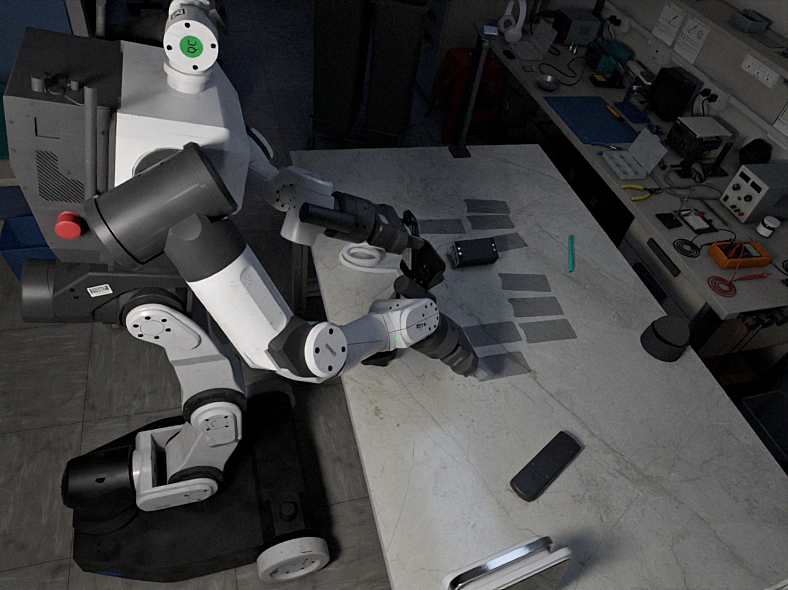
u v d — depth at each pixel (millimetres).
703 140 1977
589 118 2276
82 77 724
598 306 1453
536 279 1492
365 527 1768
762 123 2133
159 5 4119
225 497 1605
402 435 1121
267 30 4198
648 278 1875
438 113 3659
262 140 1154
